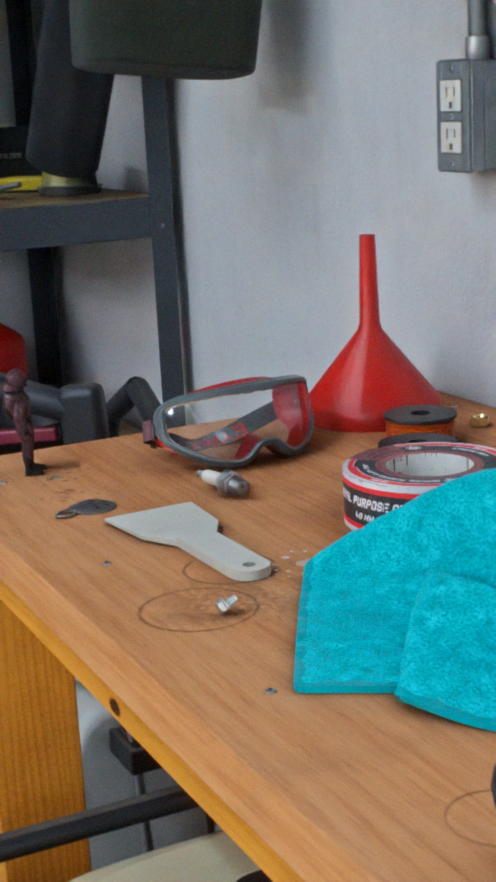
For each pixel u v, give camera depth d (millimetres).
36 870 1404
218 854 1264
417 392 1376
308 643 836
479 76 1323
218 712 766
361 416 1355
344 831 638
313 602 908
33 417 2312
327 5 1616
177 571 994
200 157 1993
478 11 1330
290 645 853
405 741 722
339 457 1272
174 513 1111
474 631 793
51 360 2673
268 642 859
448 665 770
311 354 1781
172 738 798
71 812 1408
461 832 632
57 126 1960
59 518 1132
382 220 1580
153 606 929
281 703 773
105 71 1627
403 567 935
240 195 1896
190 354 2133
